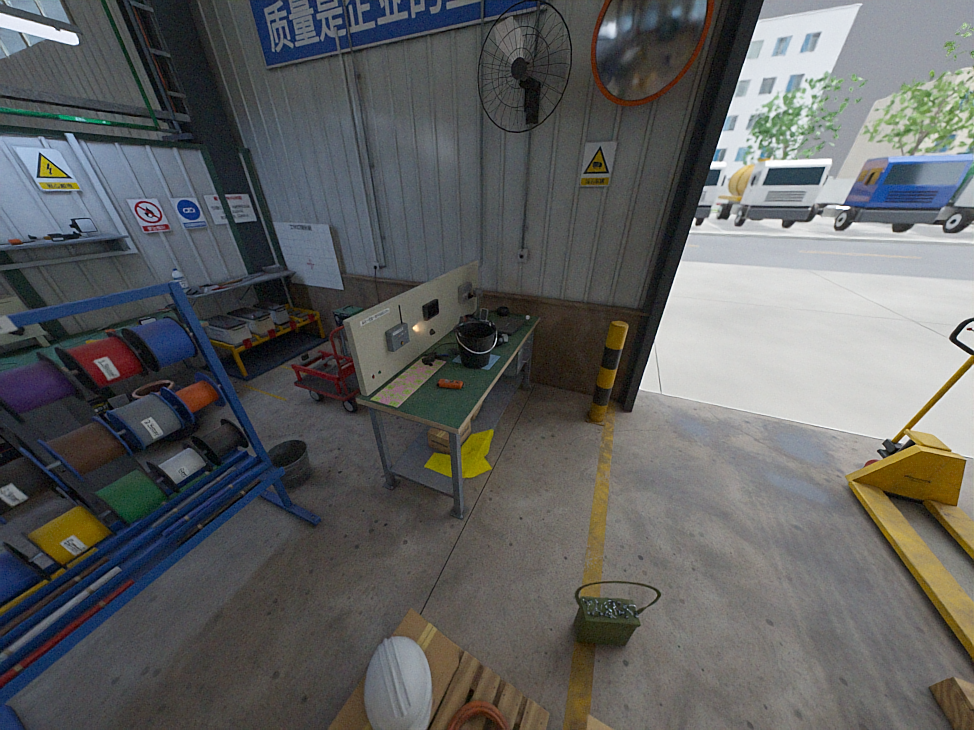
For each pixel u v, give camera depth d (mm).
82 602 1206
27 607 1221
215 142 3419
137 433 1267
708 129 1927
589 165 2423
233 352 3435
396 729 1024
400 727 1023
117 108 2708
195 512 1557
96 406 2664
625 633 1422
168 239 3226
